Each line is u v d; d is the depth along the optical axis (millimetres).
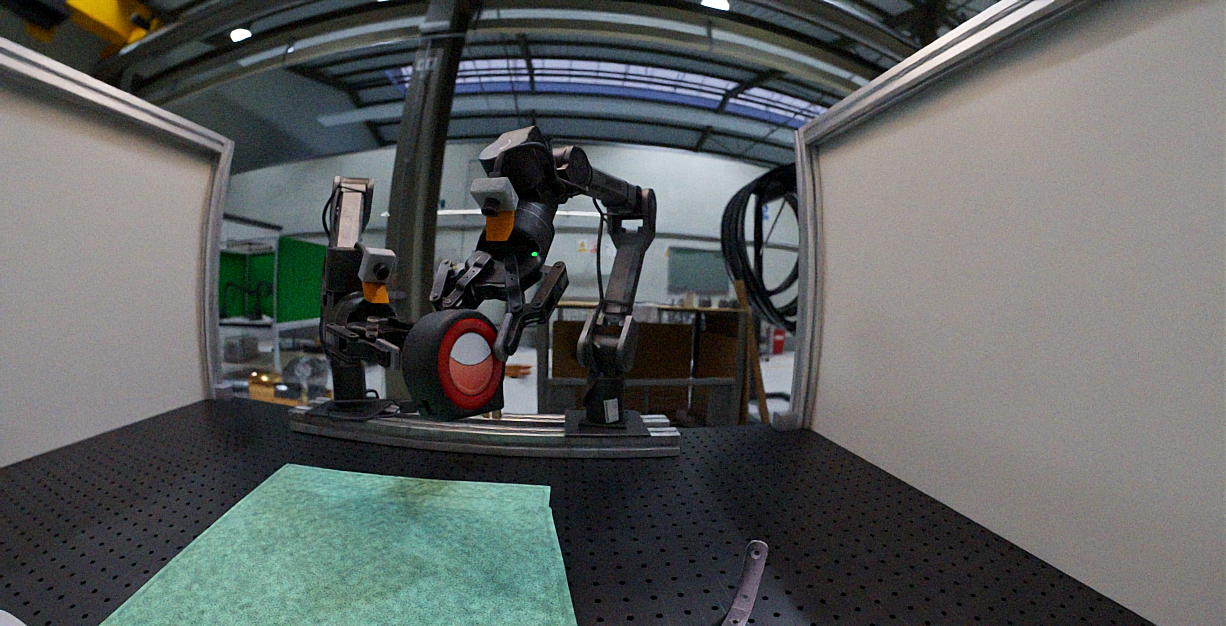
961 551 274
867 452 575
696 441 723
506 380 4663
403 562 304
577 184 483
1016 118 257
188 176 507
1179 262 97
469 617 250
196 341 591
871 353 592
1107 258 172
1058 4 137
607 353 649
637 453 641
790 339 8219
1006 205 301
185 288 548
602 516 450
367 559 293
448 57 3595
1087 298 199
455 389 290
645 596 301
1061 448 217
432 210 3783
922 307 470
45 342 196
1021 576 198
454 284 396
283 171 6466
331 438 579
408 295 3223
